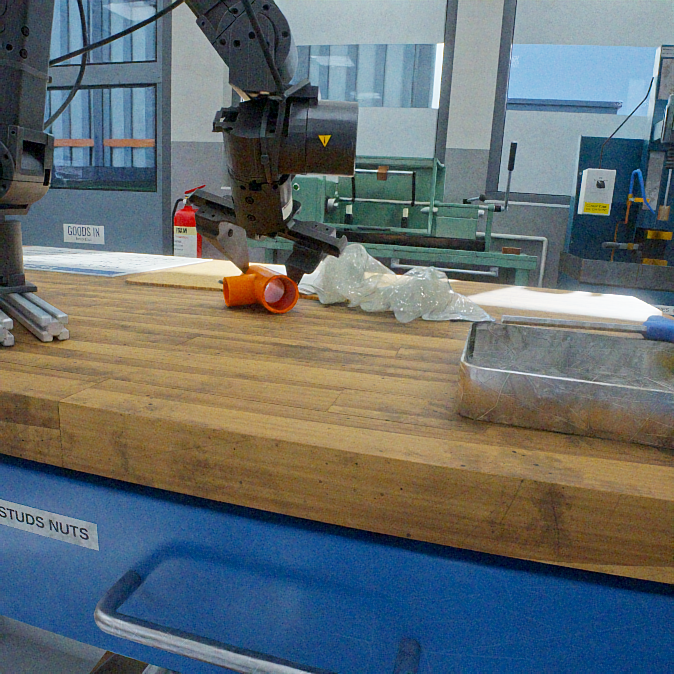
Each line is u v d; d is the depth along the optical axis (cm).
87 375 33.0
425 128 261.3
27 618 37.6
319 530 30.1
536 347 41.0
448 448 25.6
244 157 44.3
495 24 232.3
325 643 31.2
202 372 35.0
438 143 258.8
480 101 240.9
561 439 27.4
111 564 34.2
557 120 245.6
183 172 284.7
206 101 273.1
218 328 47.7
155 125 297.3
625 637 26.5
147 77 291.8
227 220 53.4
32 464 35.2
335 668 31.5
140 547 33.2
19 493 35.0
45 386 30.6
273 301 58.7
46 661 84.6
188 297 62.4
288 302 57.0
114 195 312.5
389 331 50.4
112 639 35.8
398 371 37.8
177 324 48.3
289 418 28.2
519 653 28.2
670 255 229.4
